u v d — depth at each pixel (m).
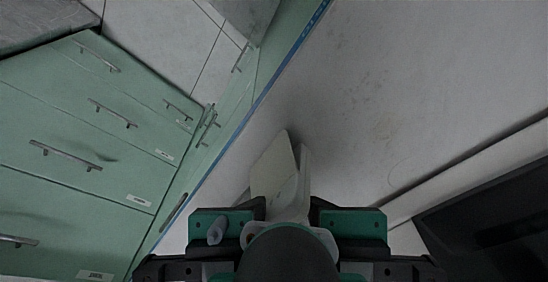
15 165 0.555
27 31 0.706
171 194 0.783
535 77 0.193
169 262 0.110
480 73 0.188
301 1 0.416
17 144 0.577
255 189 0.230
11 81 0.638
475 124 0.221
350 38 0.165
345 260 0.107
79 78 0.765
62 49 0.780
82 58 0.812
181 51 1.047
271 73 0.378
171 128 0.925
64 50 0.783
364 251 0.109
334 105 0.201
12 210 0.517
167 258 0.114
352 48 0.170
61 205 0.570
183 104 1.054
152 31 0.995
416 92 0.196
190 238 0.119
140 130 0.818
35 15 0.749
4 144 0.563
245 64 0.779
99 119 0.737
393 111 0.208
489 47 0.175
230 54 1.058
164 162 0.819
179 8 0.940
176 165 0.848
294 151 0.228
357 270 0.101
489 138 0.233
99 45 0.891
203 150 0.729
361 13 0.155
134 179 0.714
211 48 1.040
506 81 0.194
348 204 0.304
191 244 0.114
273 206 0.185
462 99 0.203
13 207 0.520
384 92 0.195
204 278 0.101
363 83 0.188
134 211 0.668
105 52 0.893
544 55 0.182
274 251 0.073
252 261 0.074
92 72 0.810
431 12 0.158
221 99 1.005
